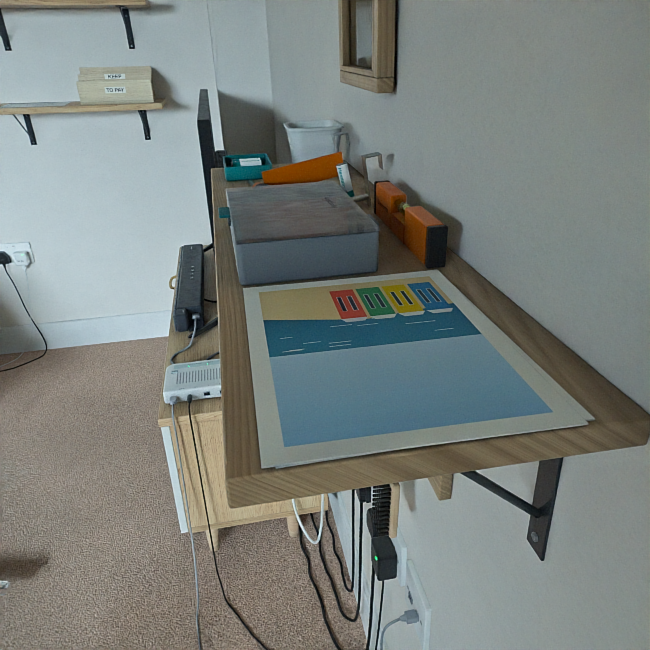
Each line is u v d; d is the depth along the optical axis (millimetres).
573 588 431
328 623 1335
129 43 2131
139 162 2318
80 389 2269
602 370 365
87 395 2229
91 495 1736
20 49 2083
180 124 2285
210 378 1331
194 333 1557
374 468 301
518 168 439
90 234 2407
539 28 394
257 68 2103
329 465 295
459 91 528
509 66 437
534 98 408
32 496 1742
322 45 1121
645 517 342
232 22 2025
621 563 370
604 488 378
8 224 2331
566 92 371
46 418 2101
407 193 706
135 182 2349
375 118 810
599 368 368
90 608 1393
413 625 922
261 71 2110
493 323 429
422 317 439
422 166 644
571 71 364
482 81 482
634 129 315
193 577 1459
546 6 384
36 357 2514
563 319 401
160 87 2215
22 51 2086
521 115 427
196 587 1390
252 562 1494
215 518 1413
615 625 385
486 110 480
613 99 329
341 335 416
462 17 507
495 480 544
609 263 347
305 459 295
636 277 326
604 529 383
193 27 2149
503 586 556
